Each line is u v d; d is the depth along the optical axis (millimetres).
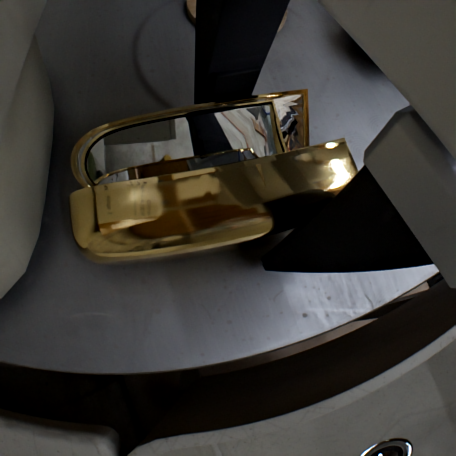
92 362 55
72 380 268
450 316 115
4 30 72
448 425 120
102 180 98
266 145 112
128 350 62
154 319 72
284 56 168
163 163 103
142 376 499
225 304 80
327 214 58
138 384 475
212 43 97
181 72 152
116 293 77
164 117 102
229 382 180
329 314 78
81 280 77
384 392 209
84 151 96
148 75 148
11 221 65
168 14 182
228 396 122
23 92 85
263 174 82
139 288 80
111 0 185
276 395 101
